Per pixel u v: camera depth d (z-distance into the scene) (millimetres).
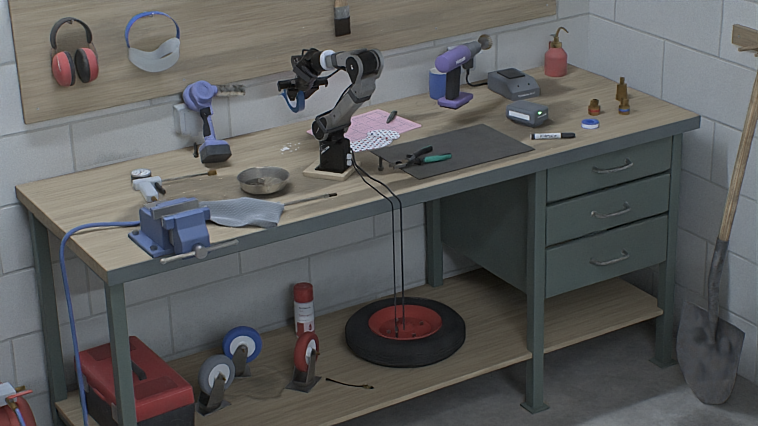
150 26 4492
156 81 4560
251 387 4723
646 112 4874
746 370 5103
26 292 4586
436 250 5279
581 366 5214
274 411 4587
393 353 4761
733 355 4852
